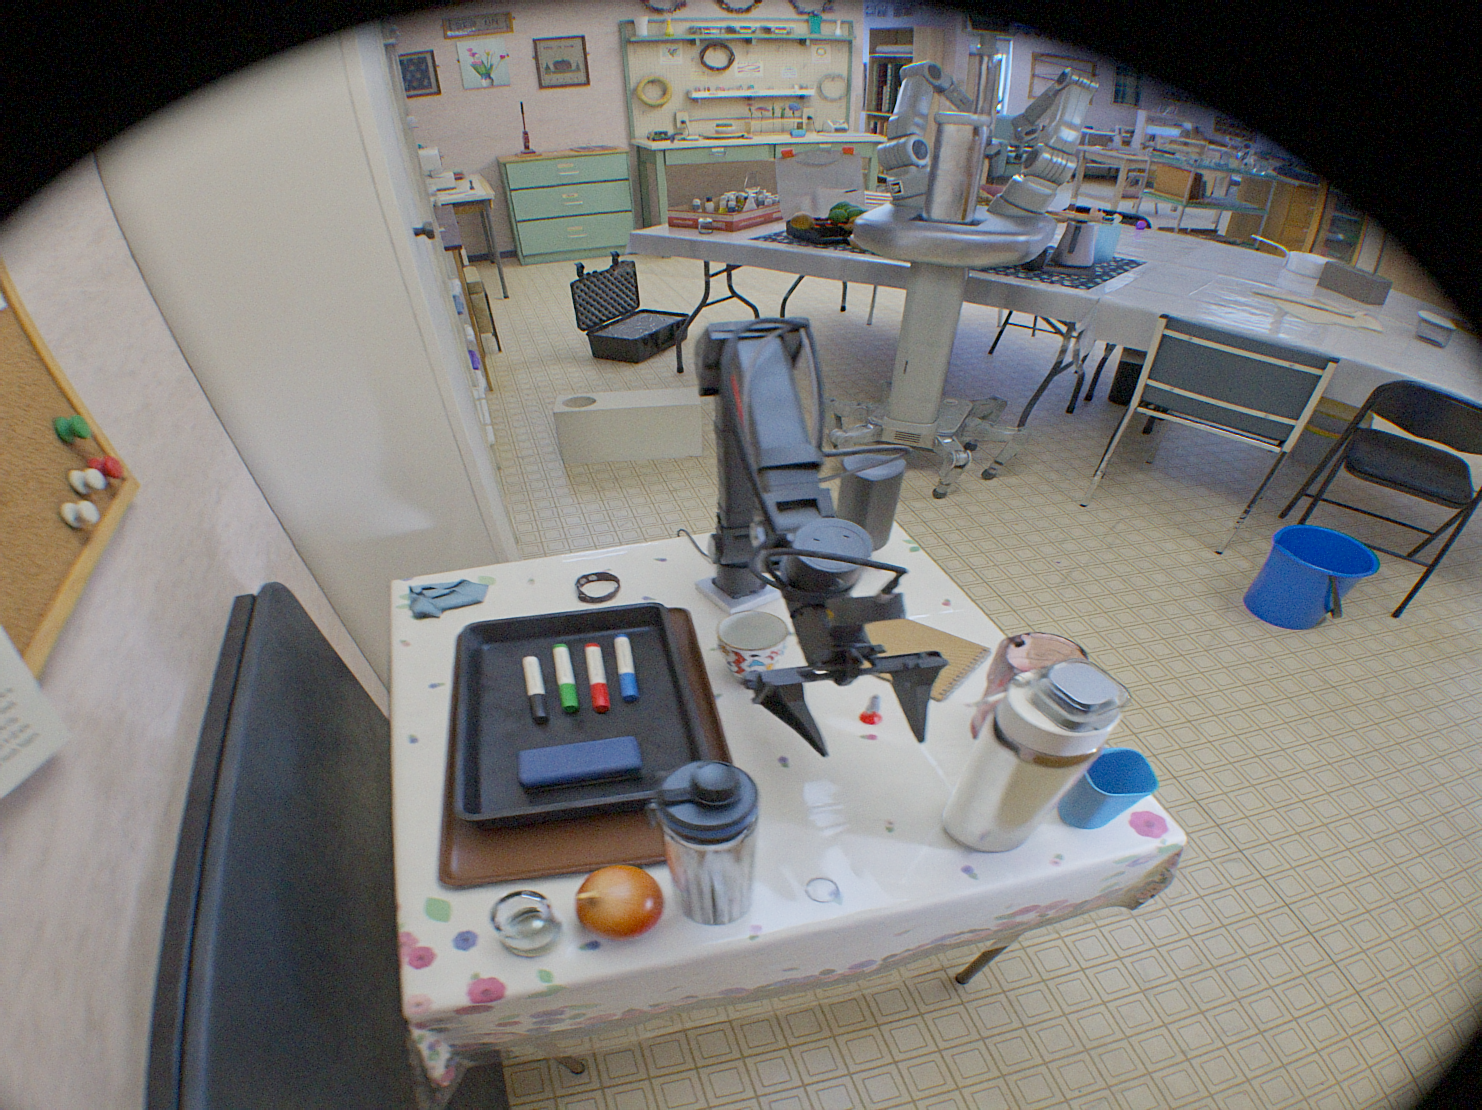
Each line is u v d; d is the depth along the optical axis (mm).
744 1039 1244
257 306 937
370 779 1061
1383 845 1443
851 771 807
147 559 769
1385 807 1514
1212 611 2028
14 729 478
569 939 676
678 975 694
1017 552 2262
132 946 567
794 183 2611
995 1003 1268
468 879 714
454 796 742
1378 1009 1185
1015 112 7684
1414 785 1551
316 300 951
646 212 5263
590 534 2421
